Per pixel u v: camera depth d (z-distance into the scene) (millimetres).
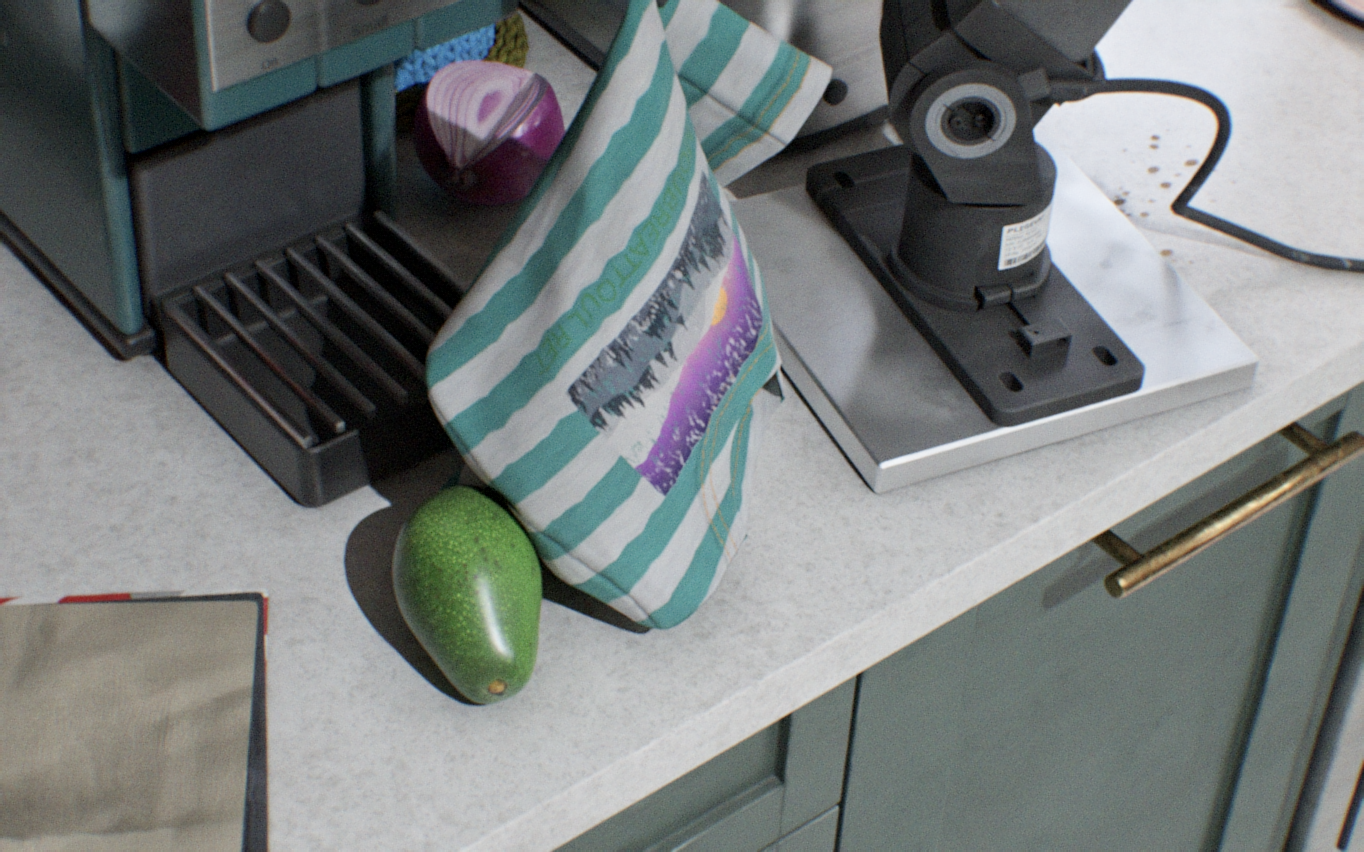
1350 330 1210
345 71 1005
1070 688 1325
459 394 996
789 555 1082
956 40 1079
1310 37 1395
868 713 1185
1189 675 1410
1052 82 1086
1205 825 1544
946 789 1279
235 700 1004
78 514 1081
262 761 983
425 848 959
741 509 1071
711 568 1027
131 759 980
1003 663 1262
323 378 1145
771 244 1210
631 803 1017
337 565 1066
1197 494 1295
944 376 1145
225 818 961
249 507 1089
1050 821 1399
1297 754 1553
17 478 1095
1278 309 1220
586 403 977
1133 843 1489
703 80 979
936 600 1083
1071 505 1113
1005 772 1330
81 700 1000
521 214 989
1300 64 1375
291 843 958
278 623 1040
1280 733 1518
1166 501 1260
